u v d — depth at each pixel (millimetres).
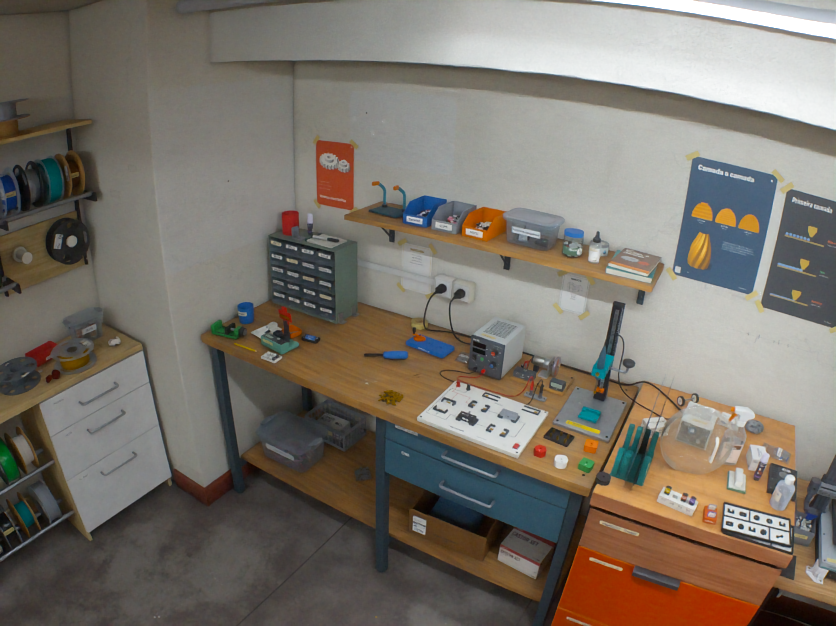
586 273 1823
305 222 2735
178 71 1936
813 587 1388
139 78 1857
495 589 2323
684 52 1225
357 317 2584
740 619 1416
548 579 1891
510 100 1999
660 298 1971
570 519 1746
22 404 1942
